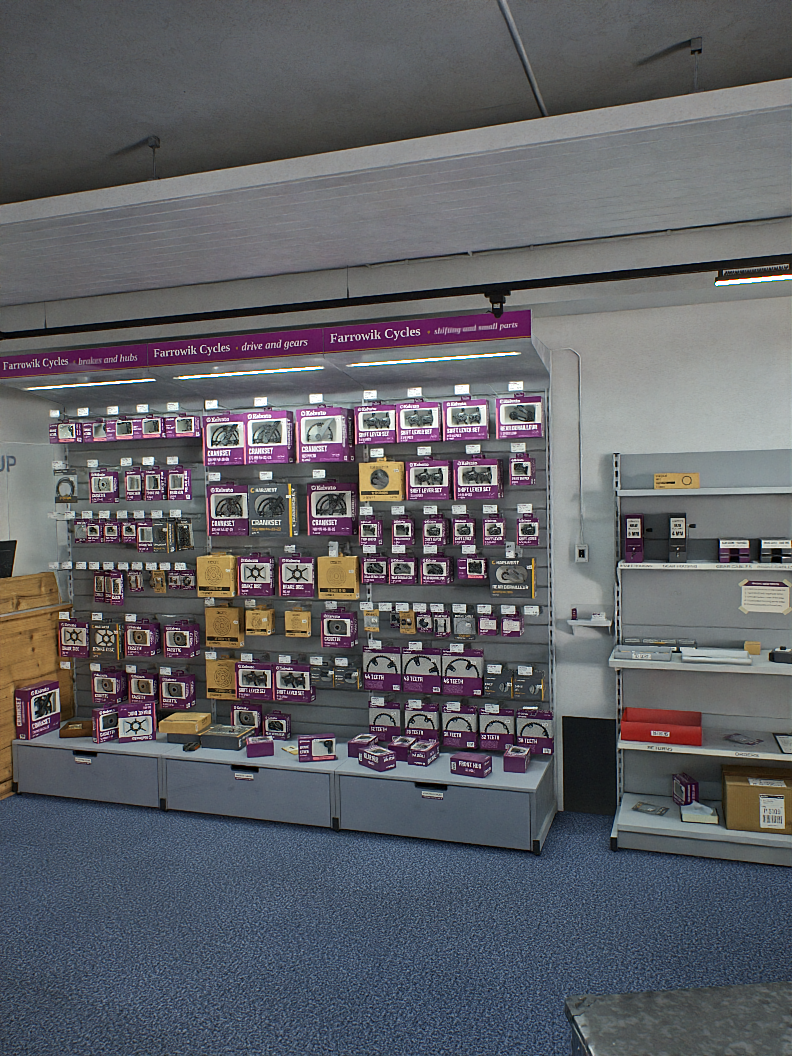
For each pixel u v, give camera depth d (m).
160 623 5.173
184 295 4.707
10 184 3.142
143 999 2.888
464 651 4.421
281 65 2.313
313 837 4.222
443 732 4.479
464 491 4.329
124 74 2.344
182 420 4.885
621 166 2.478
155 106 2.540
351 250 3.276
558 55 2.291
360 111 2.602
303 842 4.164
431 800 4.091
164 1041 2.662
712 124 2.203
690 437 4.222
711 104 2.157
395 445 4.644
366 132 2.754
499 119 2.678
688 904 3.466
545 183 2.602
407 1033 2.677
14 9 2.023
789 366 4.067
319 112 2.603
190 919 3.428
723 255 3.816
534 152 2.362
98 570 5.058
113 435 5.015
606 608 4.384
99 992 2.934
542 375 4.356
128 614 4.963
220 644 4.920
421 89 2.468
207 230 2.993
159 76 2.360
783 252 3.738
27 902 3.602
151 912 3.493
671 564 4.049
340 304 3.916
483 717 4.410
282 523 4.662
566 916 3.389
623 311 4.300
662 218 2.965
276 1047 2.622
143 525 4.963
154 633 5.035
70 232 2.983
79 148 2.832
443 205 2.783
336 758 4.439
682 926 3.293
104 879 3.804
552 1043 2.614
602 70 2.378
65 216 2.823
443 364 4.222
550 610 4.410
